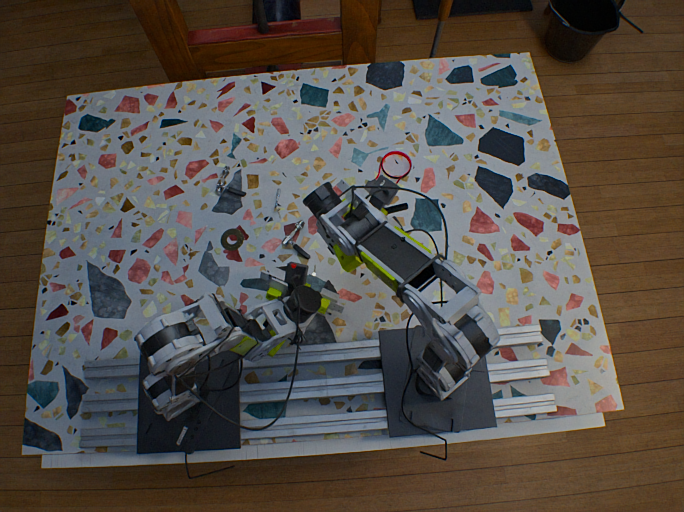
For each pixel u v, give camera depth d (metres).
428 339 1.063
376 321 1.139
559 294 1.142
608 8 2.272
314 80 1.383
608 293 2.025
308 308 0.934
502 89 1.348
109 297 1.184
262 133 1.328
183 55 1.536
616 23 2.199
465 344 0.658
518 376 1.043
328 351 1.086
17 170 2.357
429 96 1.348
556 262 1.169
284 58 1.592
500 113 1.321
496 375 1.046
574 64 2.441
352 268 0.861
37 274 2.159
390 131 1.314
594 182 2.206
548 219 1.209
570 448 1.823
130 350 1.137
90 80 2.531
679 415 1.842
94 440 1.030
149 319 1.161
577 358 1.089
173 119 1.357
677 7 2.561
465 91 1.350
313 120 1.336
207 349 0.725
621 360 1.928
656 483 1.761
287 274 1.017
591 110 2.341
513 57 1.386
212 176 1.288
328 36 1.513
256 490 1.820
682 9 2.556
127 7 2.705
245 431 1.034
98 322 1.163
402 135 1.308
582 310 1.126
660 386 1.884
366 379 1.055
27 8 2.753
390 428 1.012
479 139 1.295
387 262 0.720
